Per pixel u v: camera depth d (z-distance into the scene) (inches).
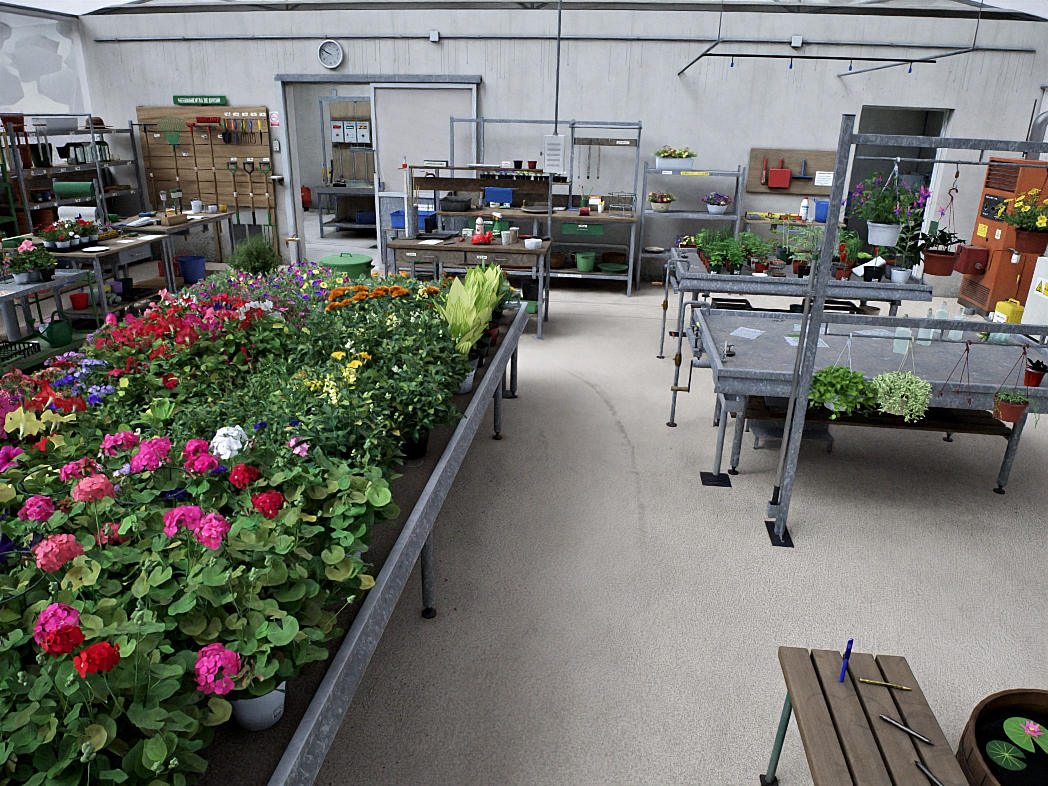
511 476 155.21
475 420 126.29
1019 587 120.09
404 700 94.85
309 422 84.73
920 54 294.34
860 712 71.61
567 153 327.51
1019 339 160.82
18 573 56.86
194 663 52.49
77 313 229.38
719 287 217.70
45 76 317.28
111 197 359.58
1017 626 110.48
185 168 351.20
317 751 59.83
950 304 315.48
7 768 43.40
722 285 217.51
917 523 139.57
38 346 208.08
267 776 55.30
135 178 358.17
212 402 115.46
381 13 316.07
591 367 223.98
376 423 91.24
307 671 66.17
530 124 325.05
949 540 133.88
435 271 327.17
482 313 141.11
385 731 89.89
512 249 239.89
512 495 147.43
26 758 44.49
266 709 58.65
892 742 68.02
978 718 77.00
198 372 112.92
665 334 260.09
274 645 56.14
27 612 54.70
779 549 130.41
